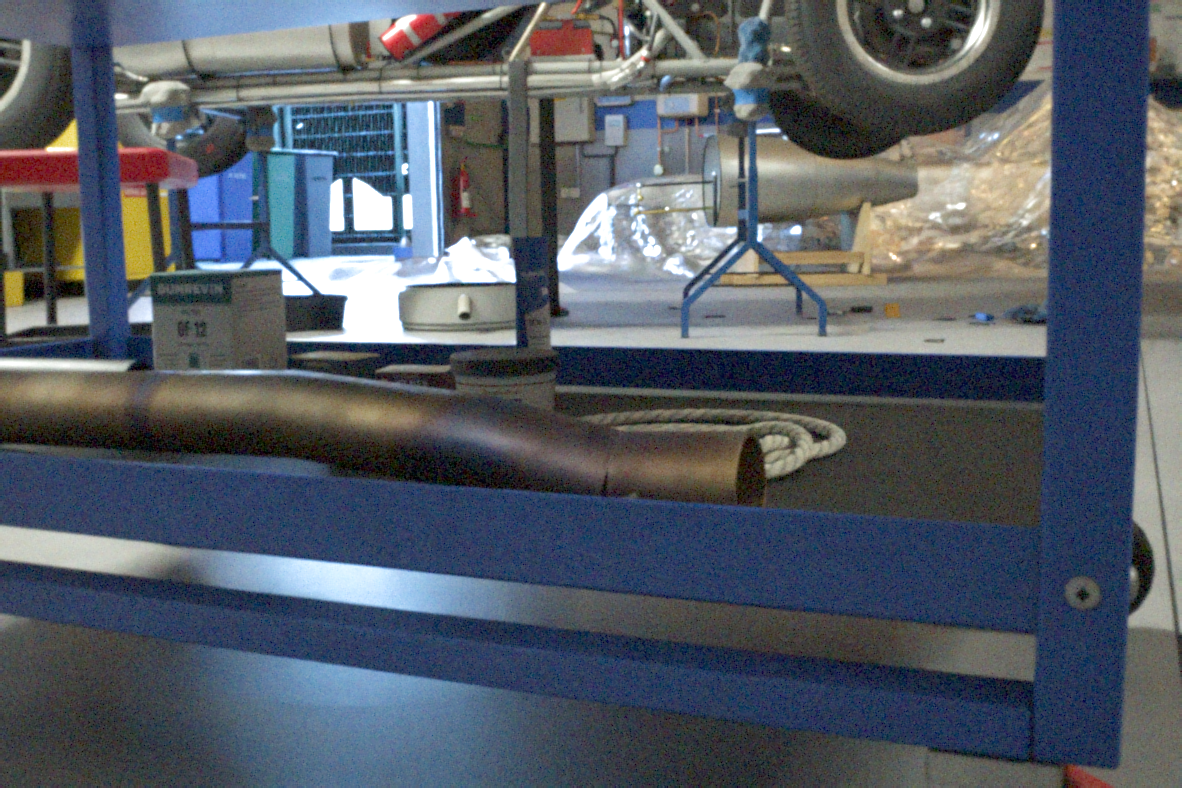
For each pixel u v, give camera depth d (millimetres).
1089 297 409
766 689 473
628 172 11060
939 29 2922
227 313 1074
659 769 719
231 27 1143
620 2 3281
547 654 507
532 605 1033
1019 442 782
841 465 723
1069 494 420
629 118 10988
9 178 1974
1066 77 403
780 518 465
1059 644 428
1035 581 432
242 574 1139
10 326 4220
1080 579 421
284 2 1023
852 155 4081
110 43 1215
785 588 468
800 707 468
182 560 1191
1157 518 1272
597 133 11122
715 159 5836
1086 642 425
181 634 582
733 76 3154
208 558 1196
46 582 616
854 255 5540
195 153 4253
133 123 4275
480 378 848
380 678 872
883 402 961
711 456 519
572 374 1095
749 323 3699
